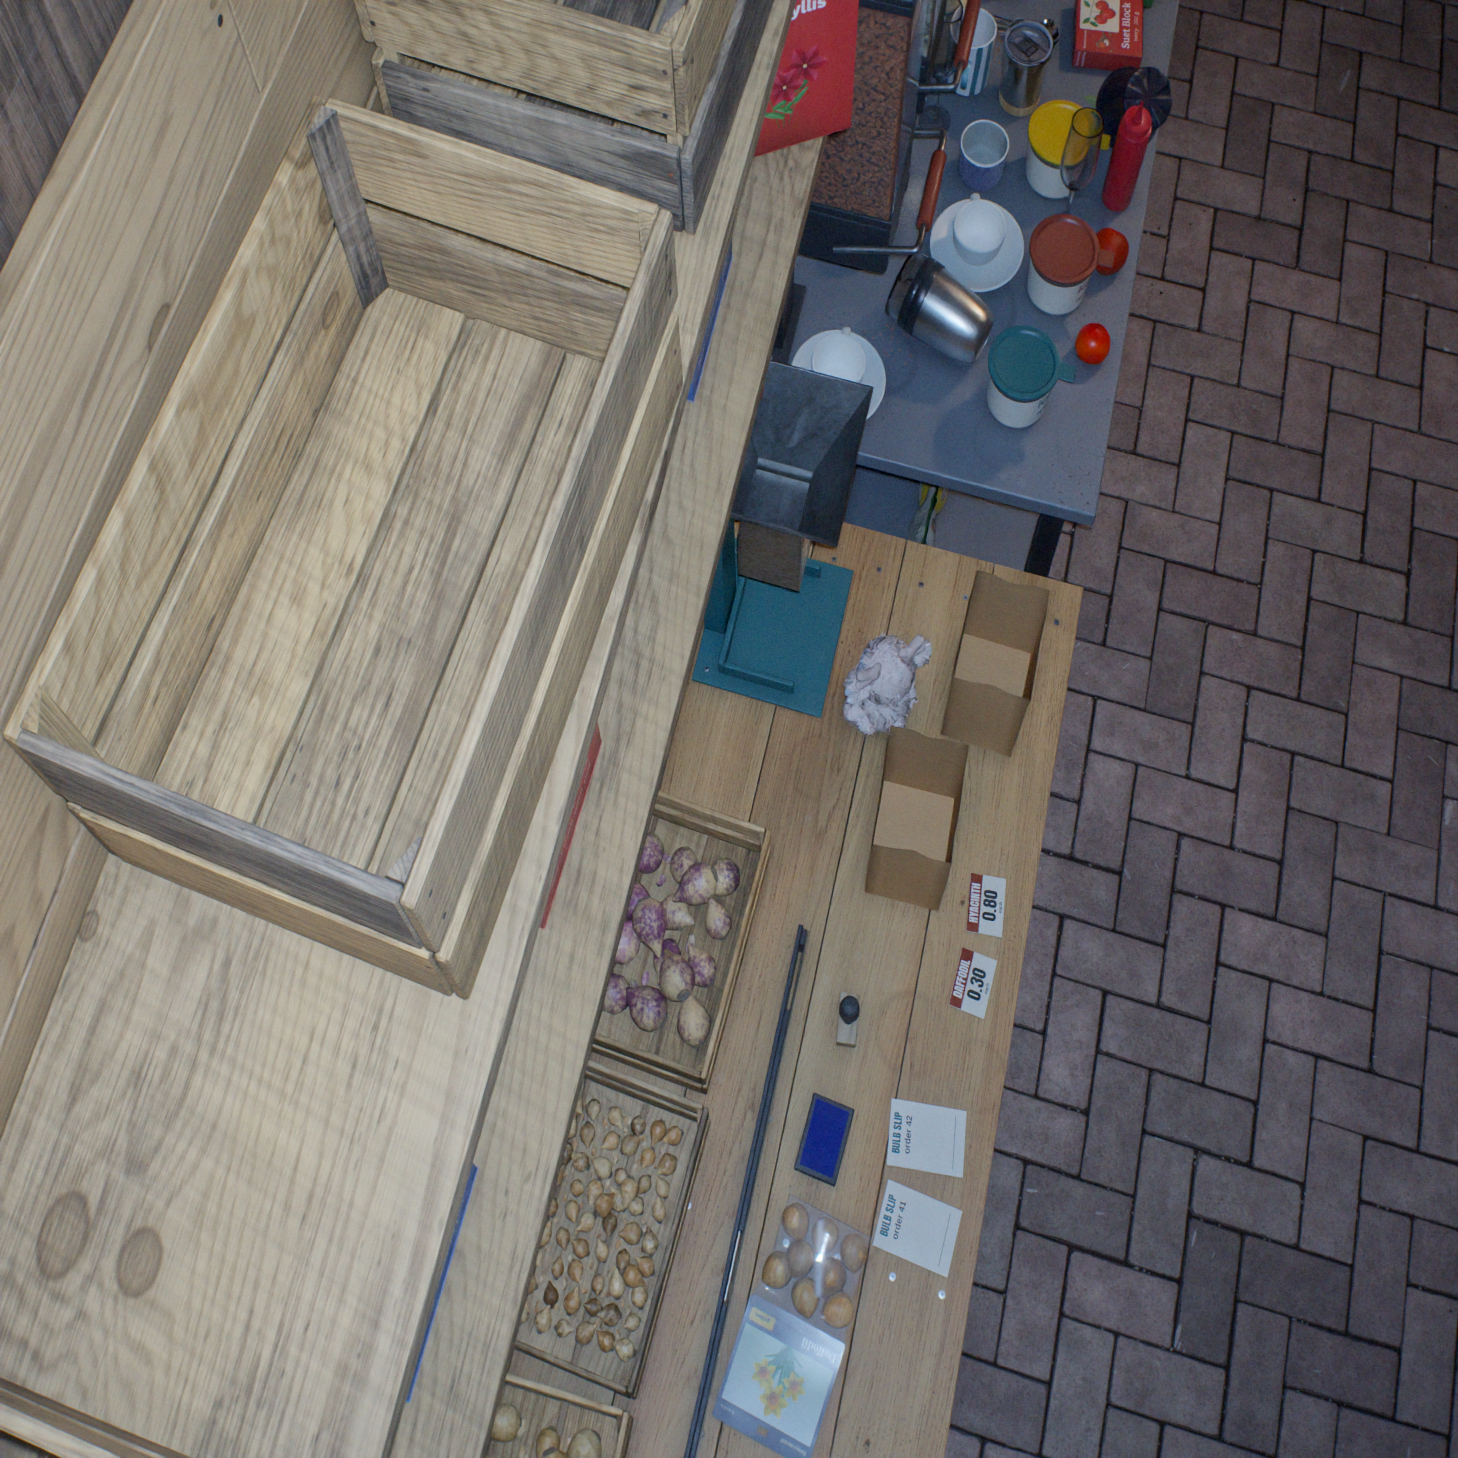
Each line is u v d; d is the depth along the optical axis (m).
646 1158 2.023
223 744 0.973
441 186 0.986
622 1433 1.855
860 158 2.066
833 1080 2.085
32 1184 0.887
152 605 0.917
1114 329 2.519
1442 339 3.515
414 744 0.975
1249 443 3.423
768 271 1.484
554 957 1.242
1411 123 3.745
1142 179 2.629
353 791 0.960
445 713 0.978
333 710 0.980
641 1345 1.890
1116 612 3.277
